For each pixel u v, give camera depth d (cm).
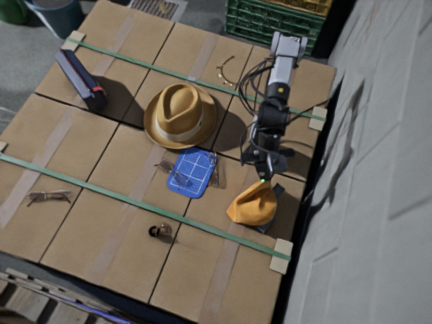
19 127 123.5
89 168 117.6
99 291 161.7
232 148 122.8
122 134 123.7
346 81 131.3
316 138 125.5
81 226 109.1
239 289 102.4
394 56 80.1
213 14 240.4
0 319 95.3
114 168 117.9
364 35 128.3
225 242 108.1
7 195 112.8
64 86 131.8
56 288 149.8
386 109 72.0
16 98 205.5
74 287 162.2
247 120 128.0
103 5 150.2
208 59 139.9
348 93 119.0
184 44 142.7
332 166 104.2
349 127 98.4
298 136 125.7
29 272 164.6
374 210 59.8
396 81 72.2
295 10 200.5
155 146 122.0
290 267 116.5
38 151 119.7
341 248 70.5
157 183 116.0
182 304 100.3
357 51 130.8
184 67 137.7
